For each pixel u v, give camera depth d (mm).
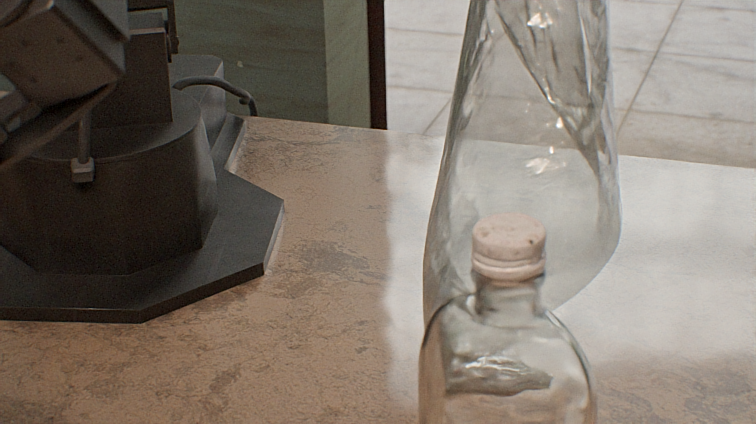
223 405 728
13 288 824
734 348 763
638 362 754
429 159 996
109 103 840
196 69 1013
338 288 834
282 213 917
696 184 948
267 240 871
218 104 1017
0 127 494
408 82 3424
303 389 739
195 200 850
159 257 846
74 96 482
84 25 460
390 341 780
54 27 450
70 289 822
